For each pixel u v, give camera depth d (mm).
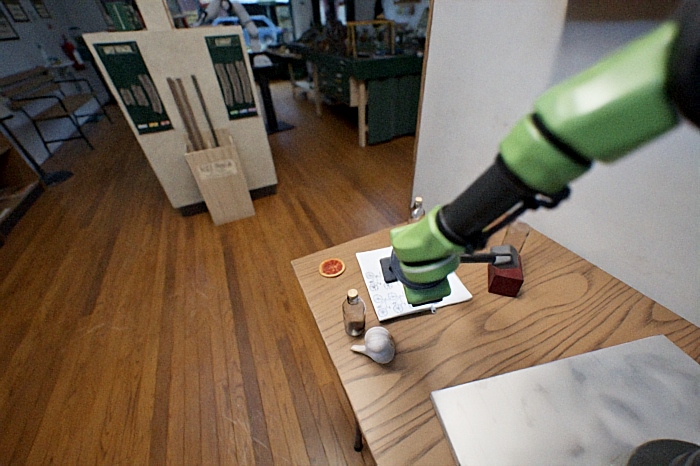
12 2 3615
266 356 1253
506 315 512
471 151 840
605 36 491
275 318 1410
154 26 1531
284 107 4684
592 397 386
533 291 553
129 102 1633
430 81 908
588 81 129
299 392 1128
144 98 1654
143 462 968
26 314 1489
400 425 383
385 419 389
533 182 156
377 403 405
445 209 219
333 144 3266
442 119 910
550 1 549
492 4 653
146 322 1420
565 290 552
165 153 1872
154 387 1165
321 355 1247
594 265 601
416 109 3162
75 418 1084
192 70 1692
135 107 1665
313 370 1196
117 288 1611
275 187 2495
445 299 535
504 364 442
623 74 119
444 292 317
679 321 490
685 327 480
